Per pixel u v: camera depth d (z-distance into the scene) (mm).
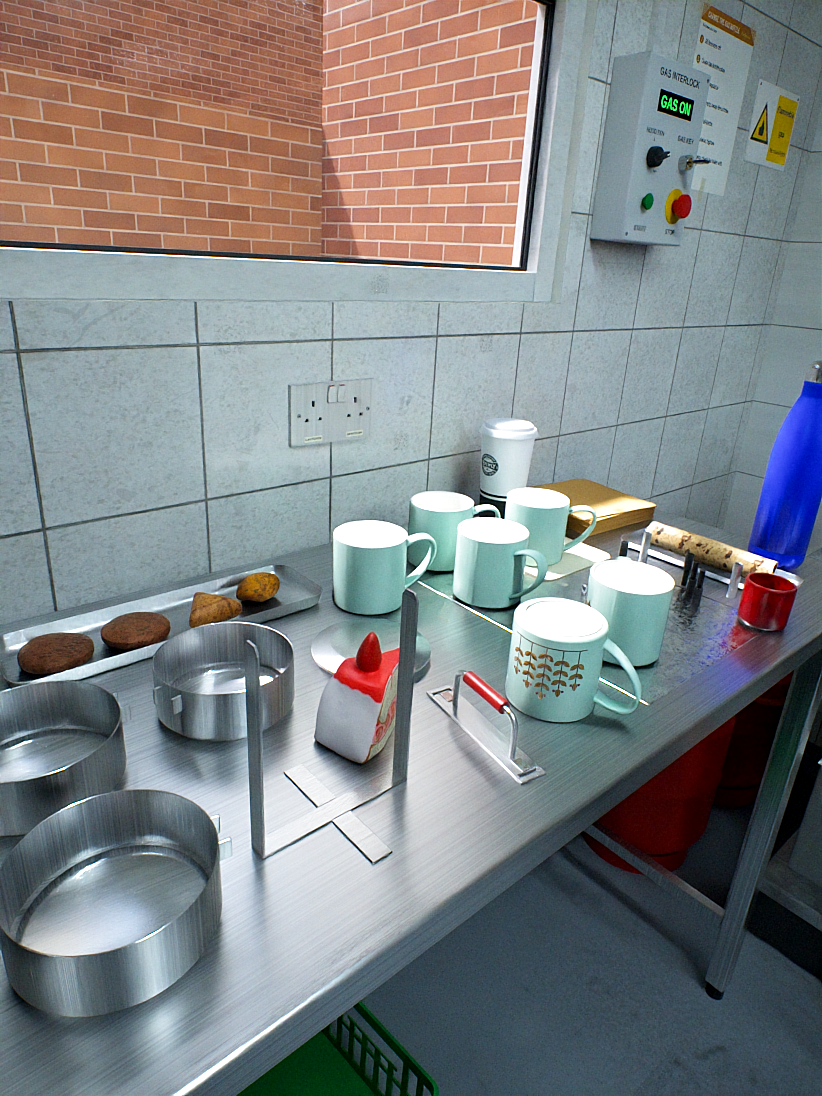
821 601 987
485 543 874
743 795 1883
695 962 1459
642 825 1585
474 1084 1221
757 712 1752
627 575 847
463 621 876
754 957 1477
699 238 1515
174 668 708
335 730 629
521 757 636
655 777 1534
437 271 1104
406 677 571
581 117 1178
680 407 1689
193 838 504
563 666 668
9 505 784
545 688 681
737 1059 1283
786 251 1792
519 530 936
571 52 1141
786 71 1532
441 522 978
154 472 882
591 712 711
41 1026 400
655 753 660
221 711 619
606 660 798
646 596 760
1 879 432
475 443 1254
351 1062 1229
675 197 1293
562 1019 1334
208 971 436
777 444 1042
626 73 1167
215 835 469
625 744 667
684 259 1503
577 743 664
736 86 1428
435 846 538
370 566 849
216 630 729
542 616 701
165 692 626
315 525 1076
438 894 498
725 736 1529
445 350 1137
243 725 631
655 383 1582
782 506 1044
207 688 712
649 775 666
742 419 1931
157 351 838
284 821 554
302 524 1059
